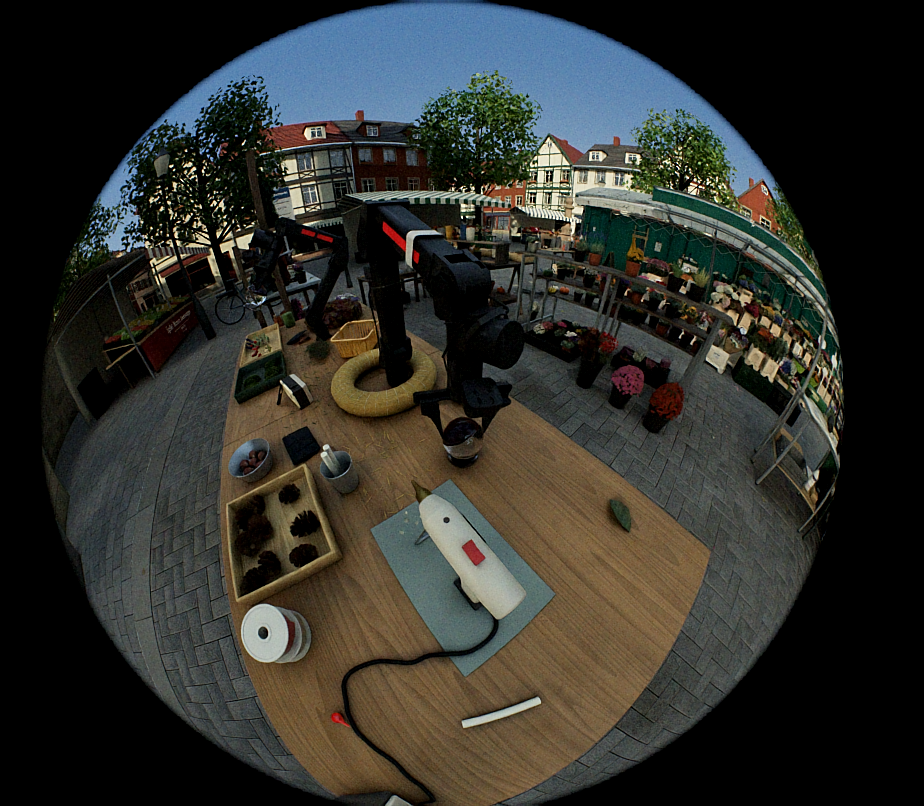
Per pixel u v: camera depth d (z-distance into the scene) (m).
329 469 0.408
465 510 0.381
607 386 1.904
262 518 0.339
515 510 0.378
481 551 0.203
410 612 0.268
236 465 0.431
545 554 0.317
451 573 0.306
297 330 1.073
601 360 1.617
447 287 0.270
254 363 0.780
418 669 0.210
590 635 0.218
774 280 2.372
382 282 0.444
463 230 2.617
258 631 0.188
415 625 0.254
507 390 0.400
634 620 0.215
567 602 0.259
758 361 1.558
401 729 0.145
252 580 0.253
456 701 0.176
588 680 0.170
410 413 0.571
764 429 1.284
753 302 2.249
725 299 2.582
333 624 0.249
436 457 0.471
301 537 0.341
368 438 0.516
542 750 0.103
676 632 0.176
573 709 0.143
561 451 0.463
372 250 0.396
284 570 0.296
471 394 0.294
